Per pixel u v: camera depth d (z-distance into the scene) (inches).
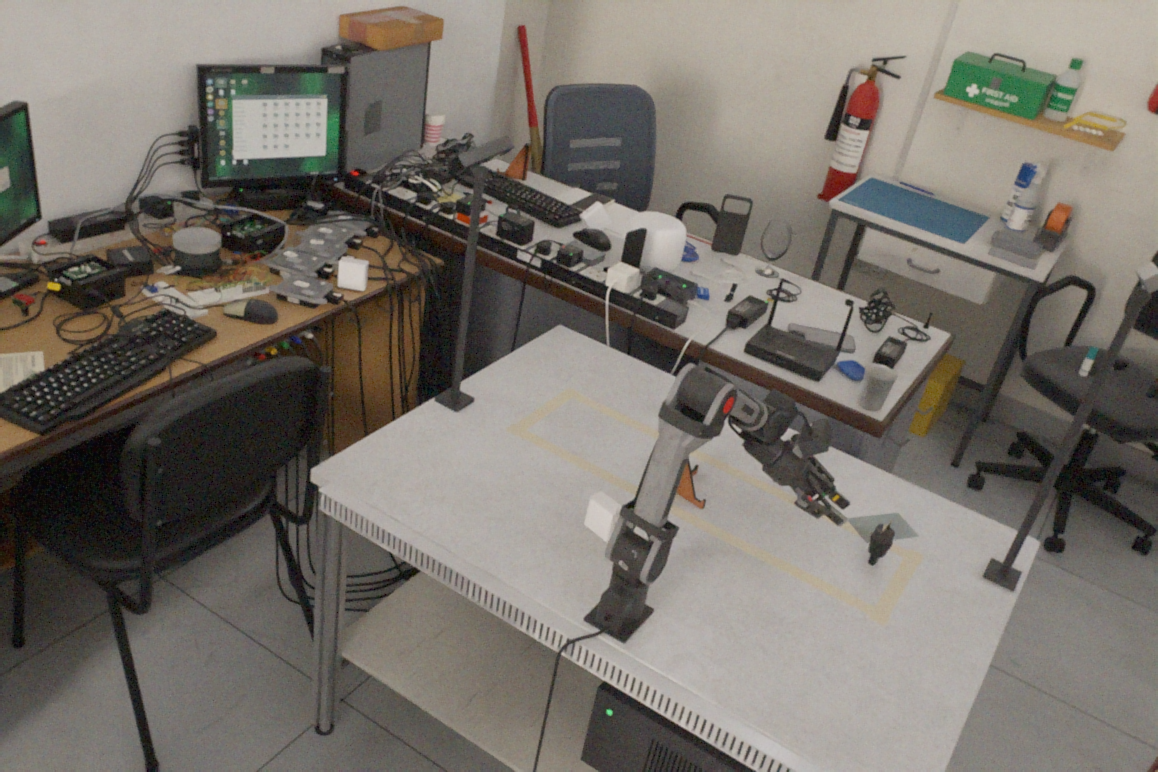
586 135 135.77
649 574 63.62
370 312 109.91
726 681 64.00
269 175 106.97
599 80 171.01
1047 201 141.62
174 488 73.02
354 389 116.04
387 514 72.27
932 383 144.53
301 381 78.11
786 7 150.35
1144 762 102.36
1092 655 114.60
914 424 148.32
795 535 77.60
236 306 87.55
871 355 99.43
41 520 80.66
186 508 75.22
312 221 105.01
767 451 73.15
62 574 100.41
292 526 111.44
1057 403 126.14
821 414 92.85
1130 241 138.05
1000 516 134.75
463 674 85.80
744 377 94.36
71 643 93.62
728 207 167.35
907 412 104.62
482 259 105.56
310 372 78.41
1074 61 129.83
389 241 105.47
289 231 103.71
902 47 144.00
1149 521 139.46
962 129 143.91
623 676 63.96
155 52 95.82
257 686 92.90
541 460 80.47
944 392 146.03
